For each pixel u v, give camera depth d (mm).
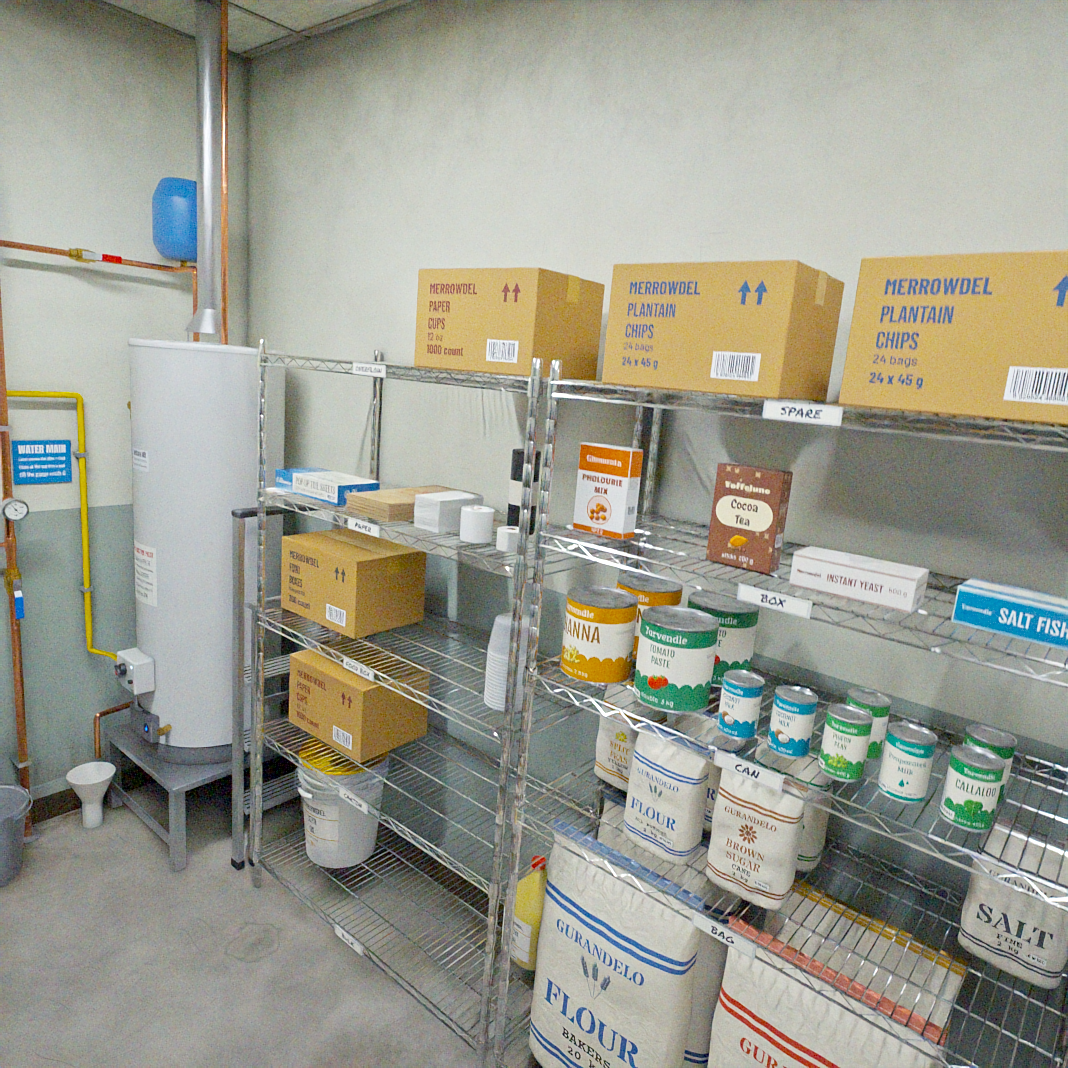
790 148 1670
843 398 1290
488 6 2164
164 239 2658
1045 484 1434
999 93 1417
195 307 2731
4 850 2513
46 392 2594
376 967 2334
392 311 2560
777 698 1401
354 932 2469
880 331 1240
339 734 2396
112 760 2972
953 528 1542
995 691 1524
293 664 2518
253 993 2204
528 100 2109
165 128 2763
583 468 1649
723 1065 1545
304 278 2856
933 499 1560
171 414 2504
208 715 2734
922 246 1525
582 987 1768
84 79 2544
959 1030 1635
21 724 2696
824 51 1604
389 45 2437
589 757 2213
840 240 1623
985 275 1133
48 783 2887
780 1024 1467
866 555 1656
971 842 1581
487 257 2265
